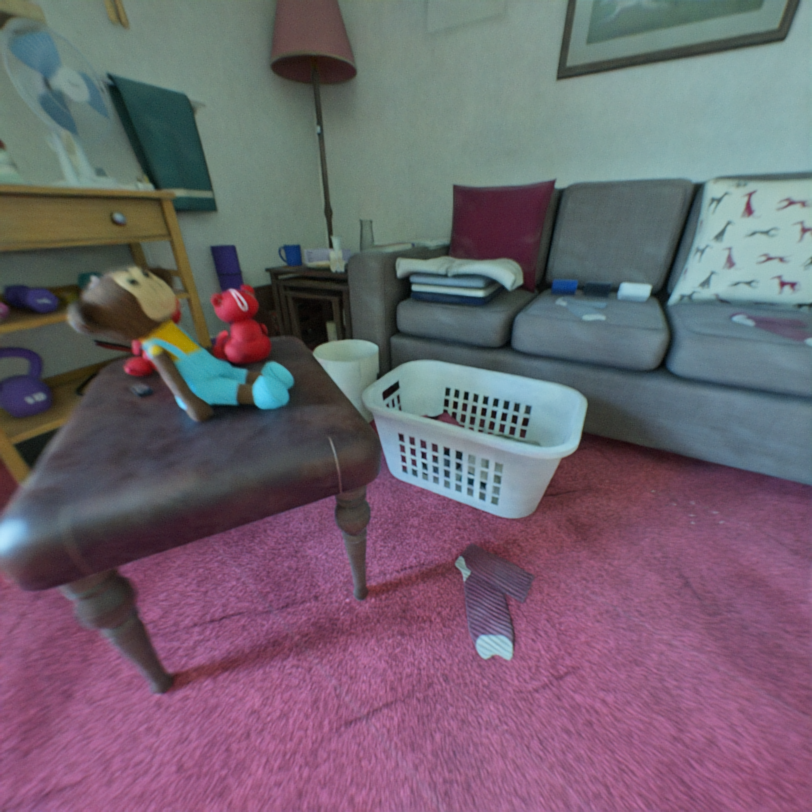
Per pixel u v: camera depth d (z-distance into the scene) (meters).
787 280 1.068
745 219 1.084
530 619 0.707
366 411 1.348
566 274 1.458
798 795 0.490
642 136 1.440
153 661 0.569
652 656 0.645
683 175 1.429
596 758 0.525
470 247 1.490
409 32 1.680
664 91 1.359
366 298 1.346
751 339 0.889
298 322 1.783
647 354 0.988
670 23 1.271
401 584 0.777
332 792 0.497
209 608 0.733
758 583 0.770
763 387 0.896
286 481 0.483
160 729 0.561
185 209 1.500
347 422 0.556
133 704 0.590
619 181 1.301
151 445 0.497
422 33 1.657
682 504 0.981
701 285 1.180
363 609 0.728
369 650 0.659
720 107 1.307
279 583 0.782
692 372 0.955
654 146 1.435
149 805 0.488
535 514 0.954
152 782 0.508
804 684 0.605
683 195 1.225
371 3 1.706
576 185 1.364
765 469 0.961
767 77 1.227
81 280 1.250
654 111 1.394
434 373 1.224
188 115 1.439
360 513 0.612
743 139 1.312
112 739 0.550
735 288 1.136
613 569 0.804
